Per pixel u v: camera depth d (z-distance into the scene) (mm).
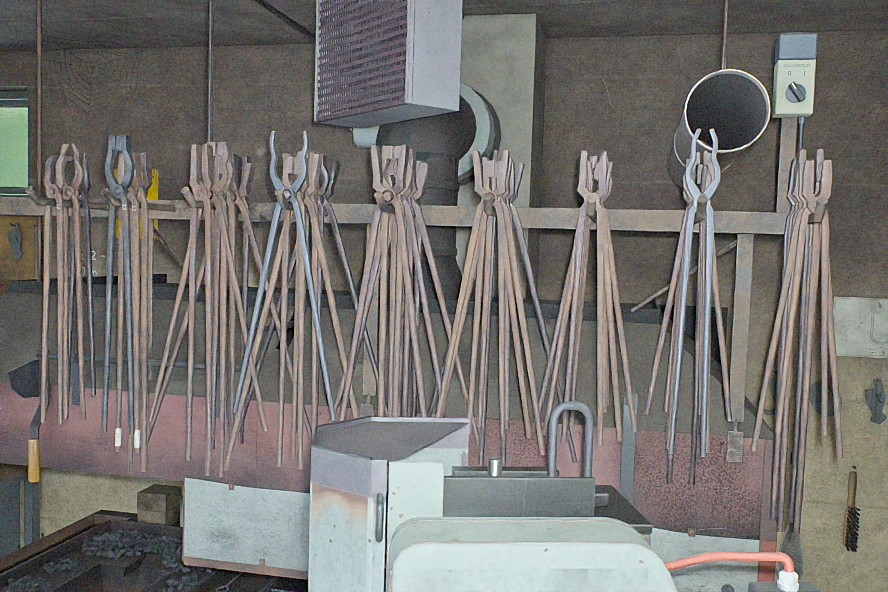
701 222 1601
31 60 3645
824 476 3027
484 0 2702
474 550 838
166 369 2050
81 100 3602
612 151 3126
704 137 2644
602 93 3122
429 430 1120
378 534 904
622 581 855
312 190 1702
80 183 1836
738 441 1698
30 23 3175
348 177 3358
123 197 1714
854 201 2953
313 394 1761
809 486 3041
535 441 1795
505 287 1656
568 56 3141
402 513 942
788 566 926
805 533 3053
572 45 3136
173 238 3544
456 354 1661
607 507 1066
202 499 1975
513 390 1870
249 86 3429
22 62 3655
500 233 1548
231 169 1753
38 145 2378
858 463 3000
